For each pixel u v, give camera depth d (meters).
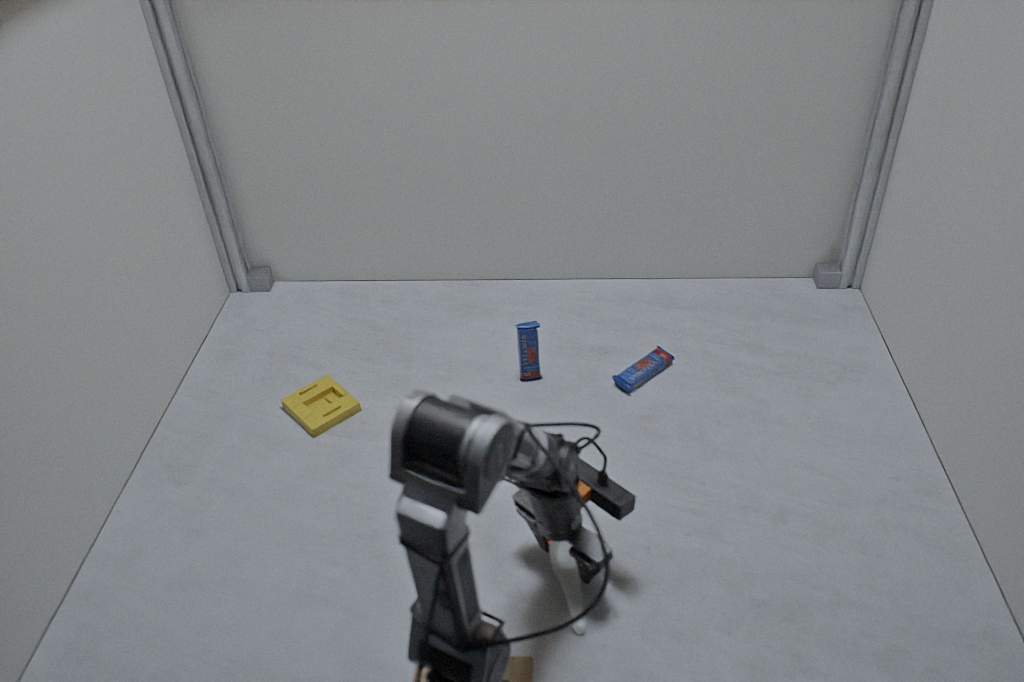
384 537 1.162
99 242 1.194
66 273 1.116
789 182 1.484
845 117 1.404
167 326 1.395
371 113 1.443
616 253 1.595
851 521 1.148
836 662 0.988
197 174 1.490
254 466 1.279
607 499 1.018
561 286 1.618
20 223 1.022
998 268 1.058
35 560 1.049
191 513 1.211
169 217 1.403
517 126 1.445
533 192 1.523
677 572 1.096
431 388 1.402
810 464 1.233
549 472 0.898
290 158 1.505
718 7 1.304
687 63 1.361
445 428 0.698
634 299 1.574
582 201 1.529
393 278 1.658
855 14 1.300
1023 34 0.997
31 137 1.043
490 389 1.394
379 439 1.313
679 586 1.079
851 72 1.356
